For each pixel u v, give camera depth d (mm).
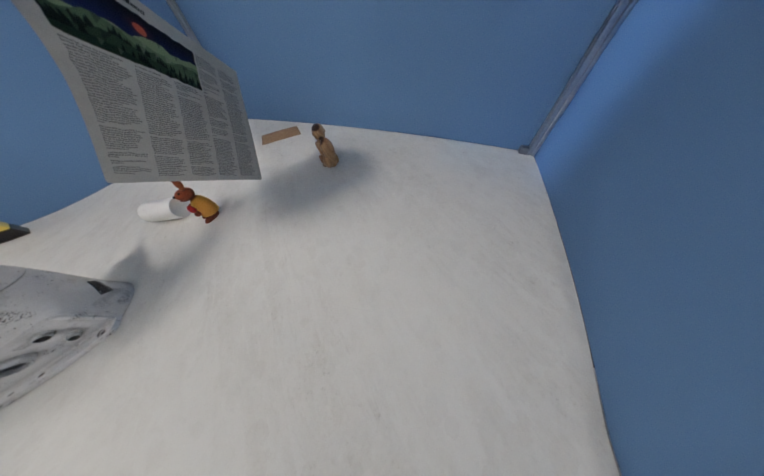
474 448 186
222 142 359
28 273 225
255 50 735
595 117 353
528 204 453
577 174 375
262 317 301
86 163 606
